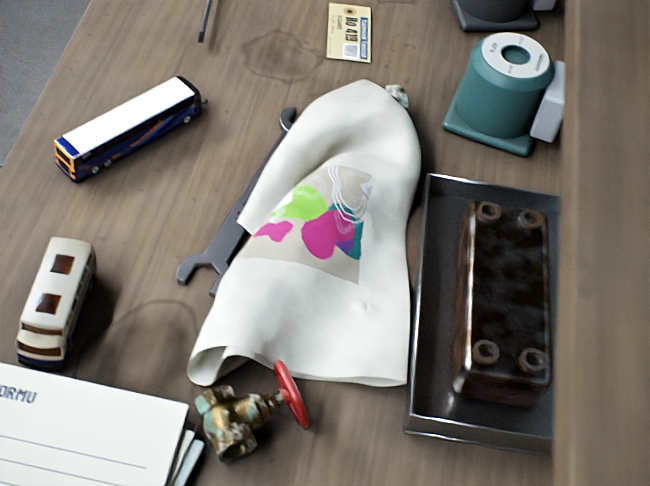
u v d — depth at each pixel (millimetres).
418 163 979
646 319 337
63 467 745
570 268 350
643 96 411
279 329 839
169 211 940
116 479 743
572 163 384
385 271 913
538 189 1013
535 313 851
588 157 384
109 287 878
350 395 836
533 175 1025
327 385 840
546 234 912
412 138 987
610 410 313
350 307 882
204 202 952
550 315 858
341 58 1103
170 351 844
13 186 938
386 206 950
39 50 2347
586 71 417
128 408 781
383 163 962
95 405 780
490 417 833
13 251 891
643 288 346
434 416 828
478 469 806
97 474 744
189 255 910
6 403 773
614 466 300
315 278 872
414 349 838
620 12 446
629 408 314
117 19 1106
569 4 463
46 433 760
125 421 774
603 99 407
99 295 872
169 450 763
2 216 915
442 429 806
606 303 340
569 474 298
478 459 812
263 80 1070
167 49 1084
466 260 886
